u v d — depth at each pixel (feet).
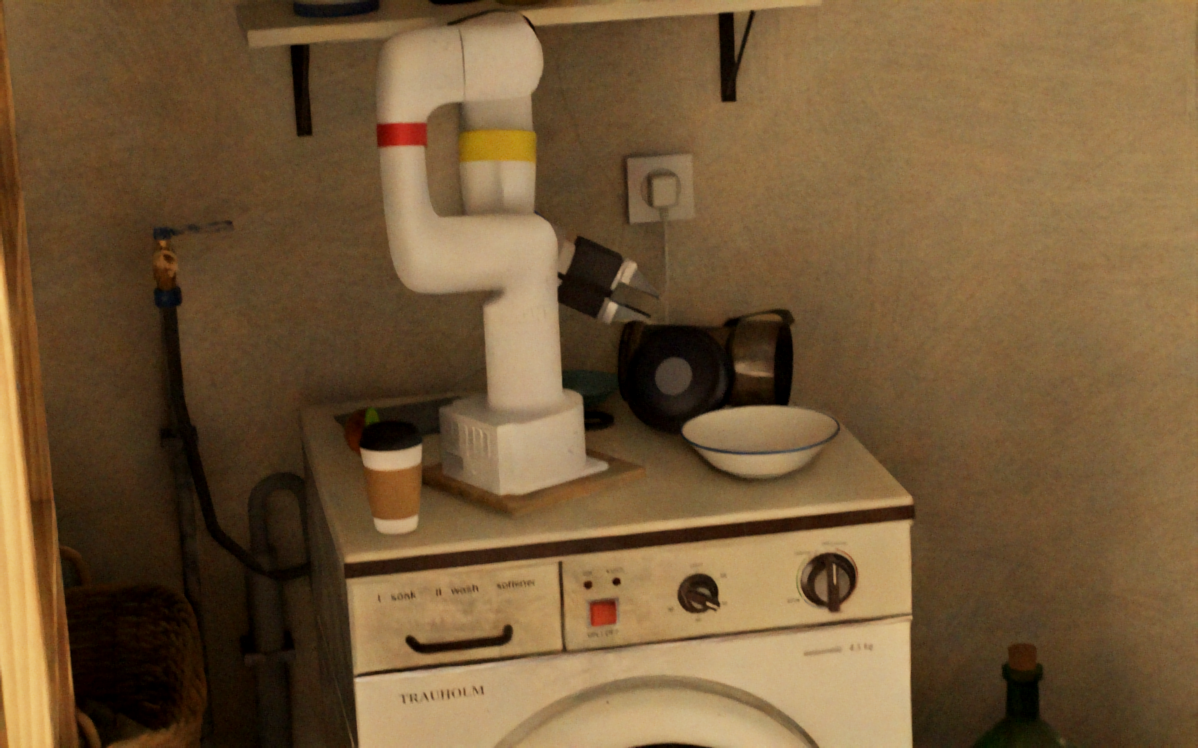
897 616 9.988
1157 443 12.297
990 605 12.358
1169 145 11.944
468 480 10.087
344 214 11.384
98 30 11.017
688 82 11.496
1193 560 12.478
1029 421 12.161
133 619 11.332
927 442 12.102
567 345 11.698
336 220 11.384
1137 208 11.993
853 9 11.540
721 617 9.868
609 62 11.415
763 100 11.573
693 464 10.312
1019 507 12.259
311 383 11.544
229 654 11.787
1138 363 12.182
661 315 11.737
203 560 11.659
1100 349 12.132
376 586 9.609
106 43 11.035
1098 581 12.421
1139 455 12.297
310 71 11.207
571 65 11.391
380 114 9.857
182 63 11.109
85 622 11.328
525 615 9.734
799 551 9.855
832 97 11.622
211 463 11.557
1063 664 12.498
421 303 11.538
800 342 11.878
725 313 11.785
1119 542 12.390
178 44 11.086
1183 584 12.500
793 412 10.407
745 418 10.430
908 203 11.802
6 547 6.720
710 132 11.568
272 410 11.544
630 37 11.404
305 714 11.917
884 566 9.929
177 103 11.146
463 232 9.867
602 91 11.442
